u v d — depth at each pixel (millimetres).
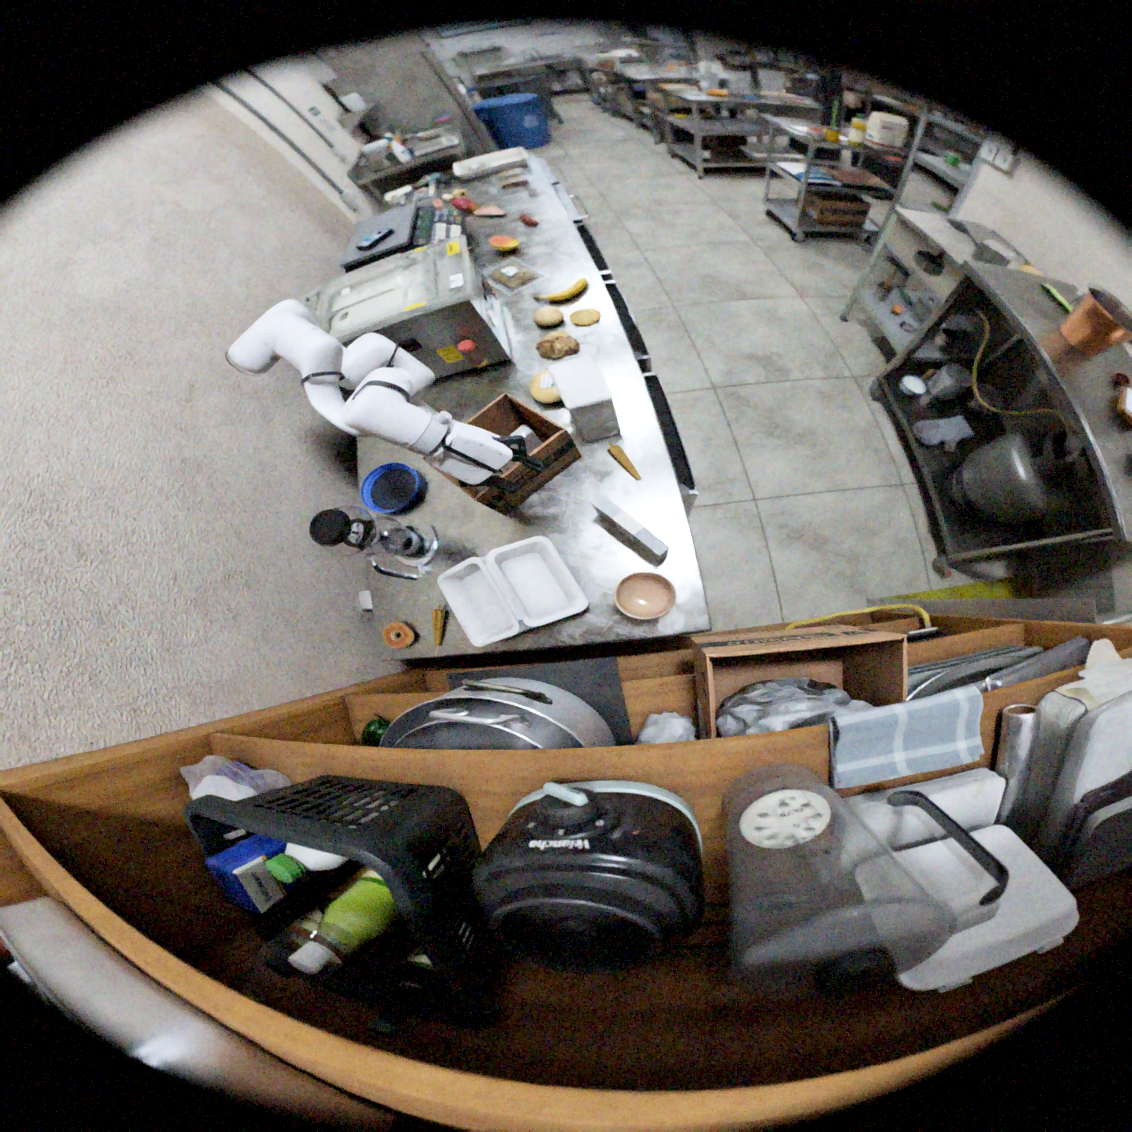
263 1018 57
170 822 420
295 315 486
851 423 1431
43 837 222
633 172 1651
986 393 1098
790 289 1467
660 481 937
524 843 289
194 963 271
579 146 1757
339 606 1119
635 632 943
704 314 1574
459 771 443
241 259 706
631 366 957
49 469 398
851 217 1150
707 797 380
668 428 1014
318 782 445
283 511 961
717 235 1541
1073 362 448
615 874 244
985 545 1151
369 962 339
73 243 235
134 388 535
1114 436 433
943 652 631
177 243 485
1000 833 218
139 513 579
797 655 700
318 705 836
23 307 231
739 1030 193
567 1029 238
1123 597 739
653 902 230
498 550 912
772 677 709
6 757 263
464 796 442
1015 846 191
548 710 649
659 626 931
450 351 935
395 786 441
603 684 782
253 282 779
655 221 1622
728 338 1550
